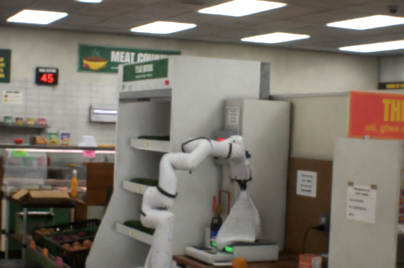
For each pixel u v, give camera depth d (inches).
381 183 126.83
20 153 364.41
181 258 169.61
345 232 135.22
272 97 194.92
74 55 493.05
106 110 501.60
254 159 183.05
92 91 498.31
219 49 532.49
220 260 163.26
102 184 274.06
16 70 478.88
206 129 188.84
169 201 149.51
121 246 221.62
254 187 183.28
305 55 559.23
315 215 174.10
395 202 123.51
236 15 402.81
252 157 182.83
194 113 187.48
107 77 502.06
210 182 189.68
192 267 164.34
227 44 534.74
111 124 503.96
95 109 498.71
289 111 186.36
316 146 177.11
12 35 477.16
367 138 140.47
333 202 138.76
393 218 123.78
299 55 557.28
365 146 130.97
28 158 472.72
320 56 564.20
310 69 561.19
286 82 553.72
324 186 171.33
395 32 442.90
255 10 383.09
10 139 478.64
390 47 517.83
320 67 564.46
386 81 576.78
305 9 374.98
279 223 186.22
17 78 479.17
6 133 477.55
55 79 486.34
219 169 190.52
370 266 128.59
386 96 142.04
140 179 219.35
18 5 393.85
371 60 581.95
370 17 388.73
